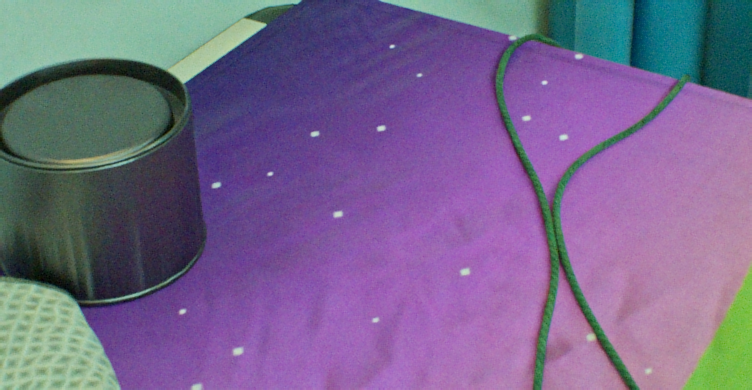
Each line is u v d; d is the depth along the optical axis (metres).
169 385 0.492
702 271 0.536
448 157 0.603
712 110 0.628
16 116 0.529
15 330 0.491
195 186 0.539
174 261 0.534
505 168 0.595
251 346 0.508
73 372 0.470
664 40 1.041
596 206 0.572
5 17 0.610
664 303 0.521
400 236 0.559
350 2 0.719
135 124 0.522
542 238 0.555
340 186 0.587
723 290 0.526
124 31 0.680
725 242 0.550
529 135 0.615
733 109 0.629
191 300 0.529
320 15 0.708
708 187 0.580
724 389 0.483
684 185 0.582
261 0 0.769
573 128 0.619
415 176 0.592
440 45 0.681
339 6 0.716
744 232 0.555
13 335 0.489
